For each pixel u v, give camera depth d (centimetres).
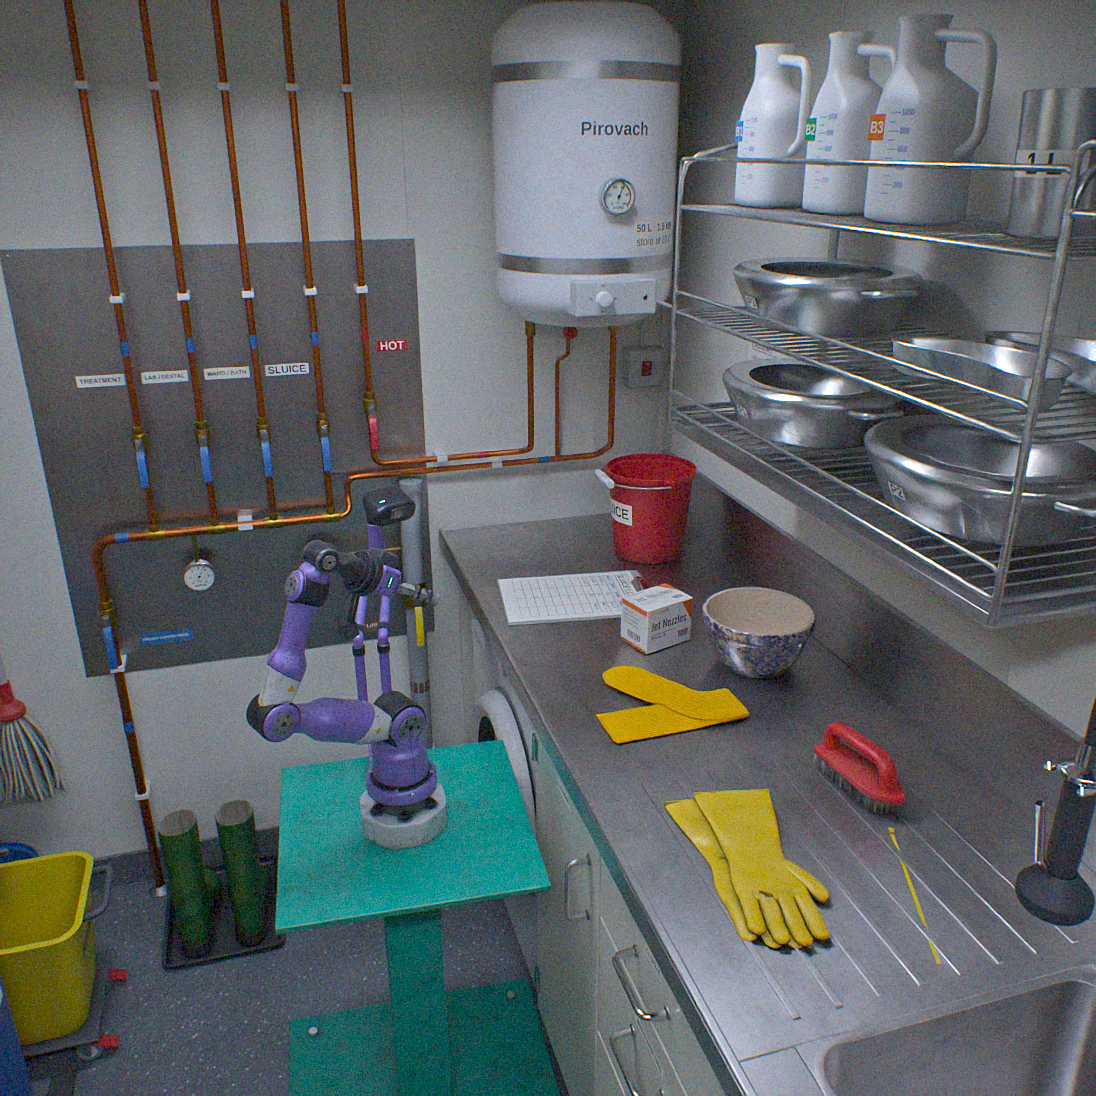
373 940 238.0
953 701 152.7
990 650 145.4
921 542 124.7
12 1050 183.1
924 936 118.6
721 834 133.7
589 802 141.7
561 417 244.2
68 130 191.9
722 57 203.2
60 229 197.7
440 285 223.8
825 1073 104.0
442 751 189.5
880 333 142.1
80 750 239.3
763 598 186.0
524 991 221.8
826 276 162.9
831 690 172.4
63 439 212.0
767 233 193.7
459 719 267.7
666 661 182.2
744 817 137.2
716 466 227.6
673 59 187.4
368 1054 206.4
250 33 194.9
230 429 221.5
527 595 208.1
